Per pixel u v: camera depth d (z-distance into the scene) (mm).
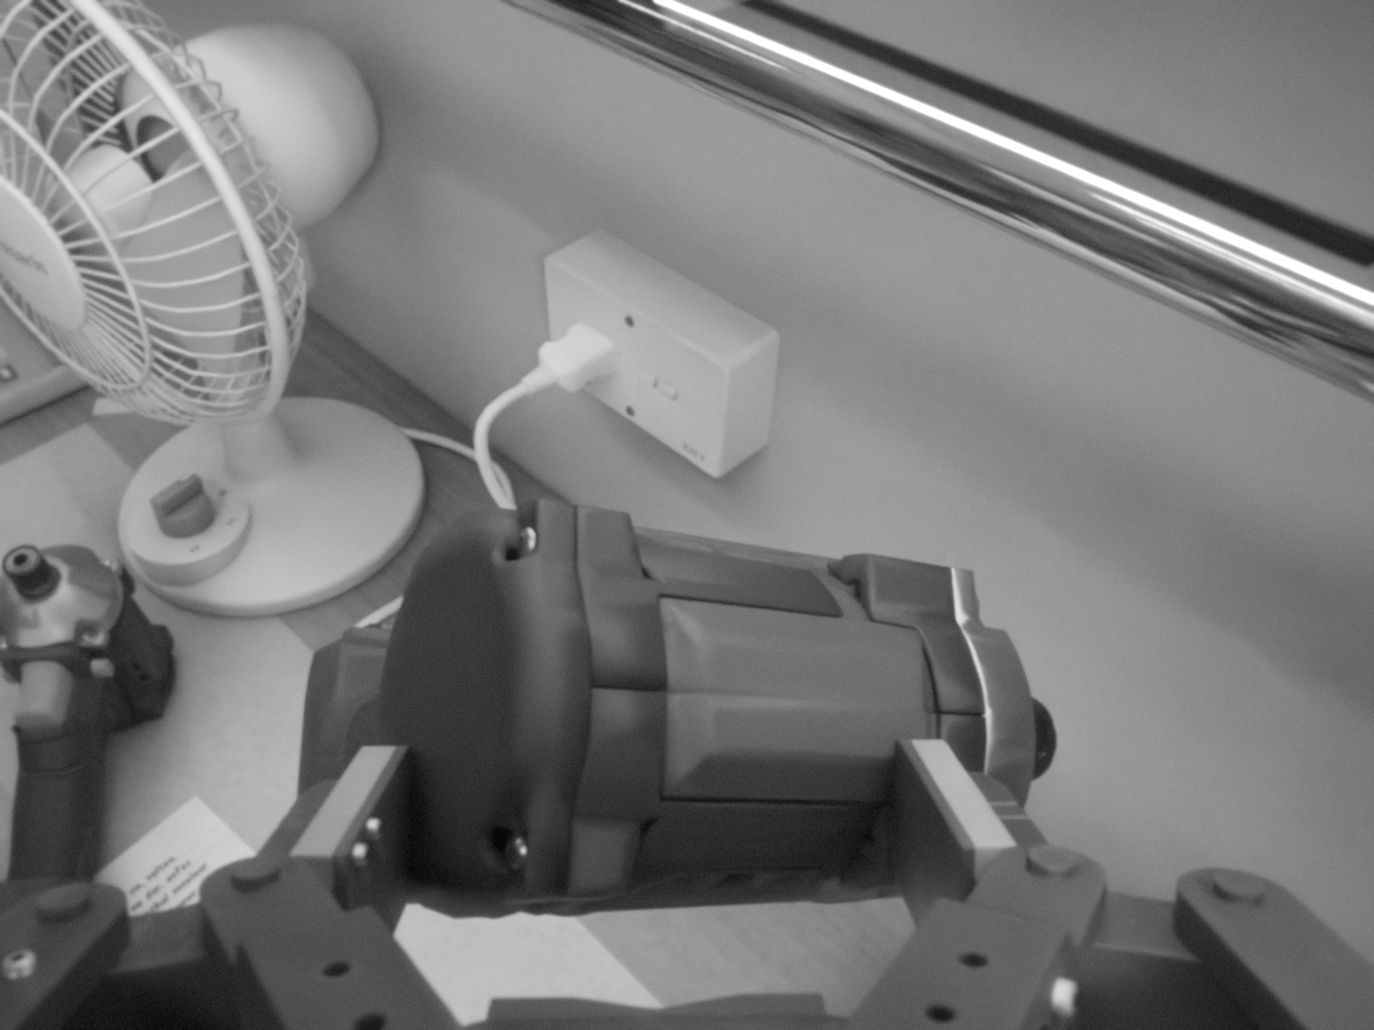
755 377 502
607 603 149
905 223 418
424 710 165
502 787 140
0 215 486
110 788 573
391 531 680
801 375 503
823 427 511
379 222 716
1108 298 374
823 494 536
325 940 101
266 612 649
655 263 532
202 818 562
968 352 428
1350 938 445
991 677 185
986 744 180
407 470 715
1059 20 336
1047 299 391
